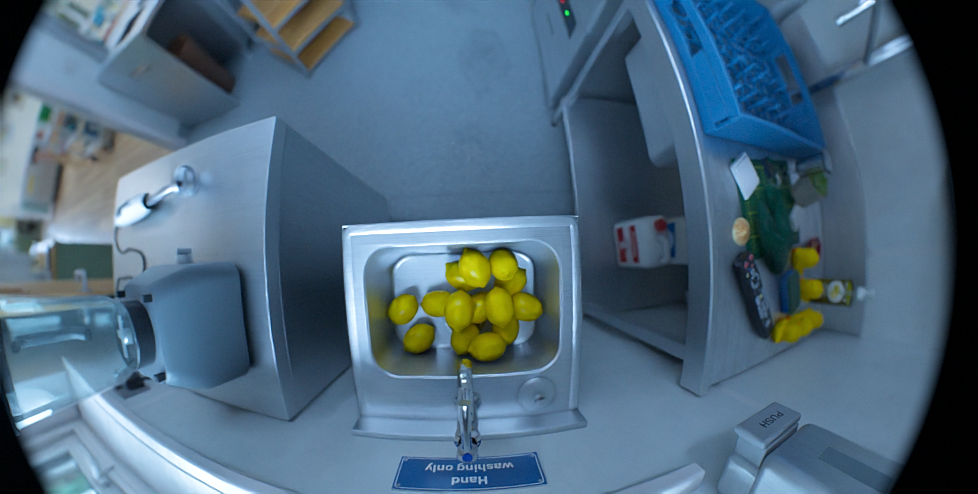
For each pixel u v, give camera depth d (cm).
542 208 131.1
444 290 52.7
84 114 43.7
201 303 28.1
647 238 85.4
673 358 56.1
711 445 23.5
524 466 29.8
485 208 131.1
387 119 132.8
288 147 44.4
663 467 23.4
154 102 90.3
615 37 63.1
